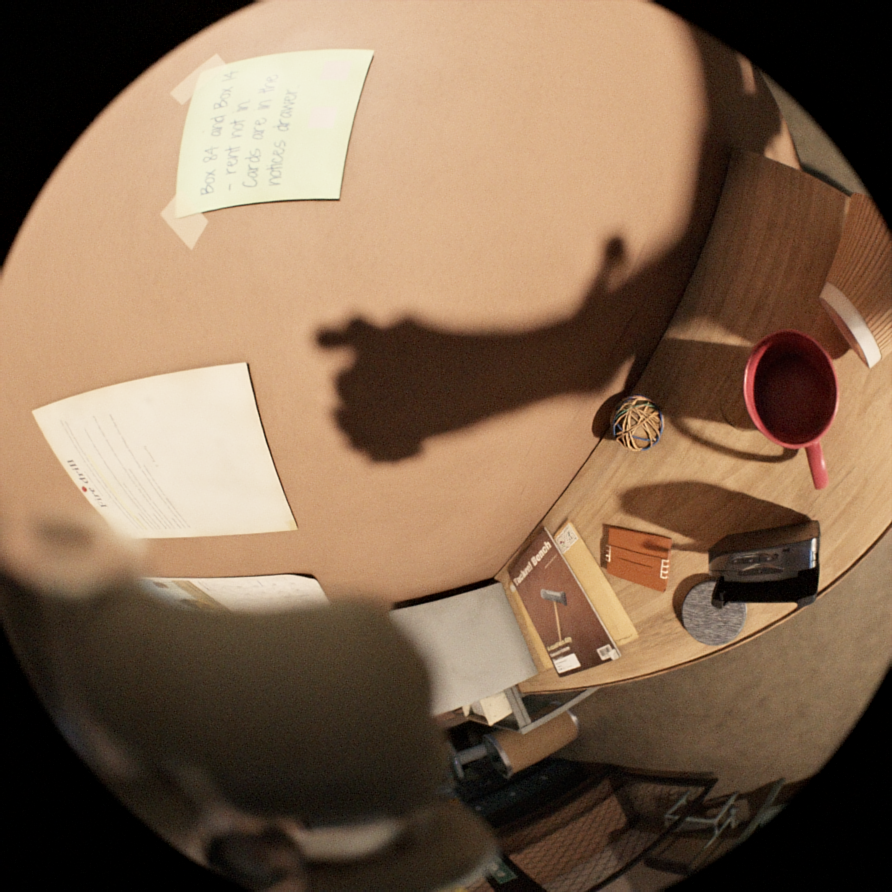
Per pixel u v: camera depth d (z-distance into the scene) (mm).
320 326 164
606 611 367
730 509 208
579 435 362
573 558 441
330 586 453
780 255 106
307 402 199
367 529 352
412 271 159
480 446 307
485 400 261
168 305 105
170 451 168
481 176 123
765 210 96
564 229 161
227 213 89
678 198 145
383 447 260
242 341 147
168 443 162
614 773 870
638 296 223
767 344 116
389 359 200
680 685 805
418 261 155
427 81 68
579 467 430
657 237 177
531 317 211
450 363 220
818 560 80
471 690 490
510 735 1403
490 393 257
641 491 324
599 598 382
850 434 77
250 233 105
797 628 370
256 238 108
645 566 304
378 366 201
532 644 564
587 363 269
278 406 191
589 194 142
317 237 123
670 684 860
